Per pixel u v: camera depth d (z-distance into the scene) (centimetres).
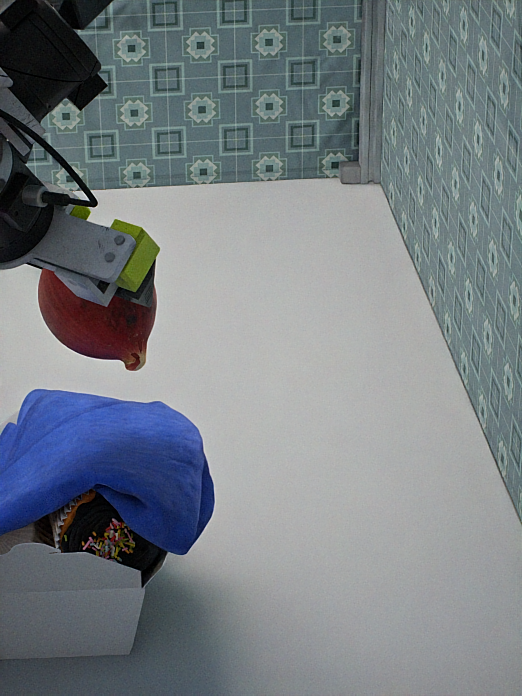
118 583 106.7
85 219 98.4
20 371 143.1
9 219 93.0
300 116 172.4
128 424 110.6
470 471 130.1
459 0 133.9
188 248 162.4
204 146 172.8
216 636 113.6
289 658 111.7
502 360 127.2
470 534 123.2
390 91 166.1
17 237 95.3
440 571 119.5
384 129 170.6
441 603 116.5
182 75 168.9
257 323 149.9
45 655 111.6
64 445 108.5
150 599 117.0
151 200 171.6
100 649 111.5
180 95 169.9
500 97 122.9
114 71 167.9
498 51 122.6
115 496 103.8
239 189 173.7
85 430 109.7
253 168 174.6
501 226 125.0
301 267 159.0
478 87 129.4
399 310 151.8
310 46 168.9
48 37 89.1
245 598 117.1
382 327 149.2
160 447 108.2
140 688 109.3
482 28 127.0
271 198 171.8
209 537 123.1
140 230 94.7
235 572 119.6
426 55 147.9
